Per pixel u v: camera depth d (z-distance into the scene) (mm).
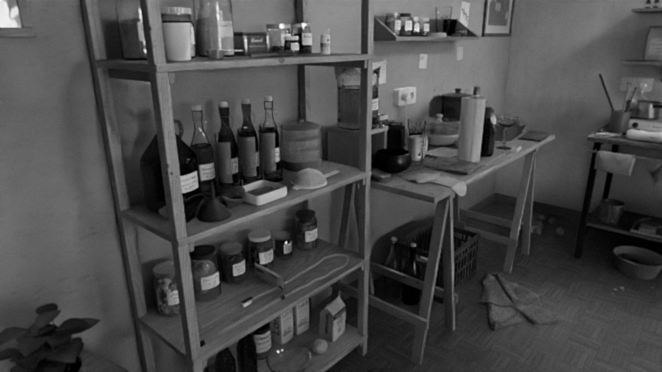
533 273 2571
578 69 3092
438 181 1720
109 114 1215
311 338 1868
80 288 1294
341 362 1874
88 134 1227
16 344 1196
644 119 2647
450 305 2008
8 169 1103
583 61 3060
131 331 1445
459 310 2226
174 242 1113
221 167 1384
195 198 1292
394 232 2595
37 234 1181
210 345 1276
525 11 3225
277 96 1714
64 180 1204
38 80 1113
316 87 1866
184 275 1139
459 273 2370
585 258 2742
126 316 1422
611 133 2564
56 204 1201
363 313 1843
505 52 3297
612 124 2592
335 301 1851
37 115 1127
